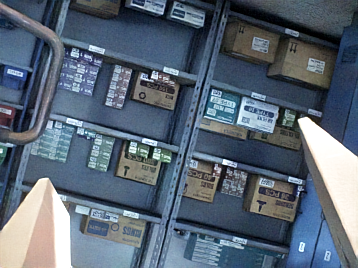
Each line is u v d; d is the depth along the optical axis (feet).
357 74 16.608
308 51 20.482
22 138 6.300
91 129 18.924
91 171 20.461
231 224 21.432
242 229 21.513
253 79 21.512
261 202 20.518
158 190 20.820
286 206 20.630
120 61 19.317
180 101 21.016
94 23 20.409
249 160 21.526
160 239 19.374
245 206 20.885
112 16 19.488
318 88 21.005
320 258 16.120
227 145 21.362
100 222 19.722
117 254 20.669
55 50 6.359
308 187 17.334
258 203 20.506
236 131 20.699
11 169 19.904
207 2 20.550
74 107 20.322
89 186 20.455
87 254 20.473
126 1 19.728
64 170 20.287
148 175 20.379
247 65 21.462
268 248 20.090
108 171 20.571
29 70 19.146
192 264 21.181
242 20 19.819
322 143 0.438
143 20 20.727
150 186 20.811
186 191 20.481
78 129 18.939
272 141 21.178
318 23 19.716
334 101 17.227
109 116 20.552
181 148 19.463
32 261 0.436
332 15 18.560
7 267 0.424
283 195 20.616
